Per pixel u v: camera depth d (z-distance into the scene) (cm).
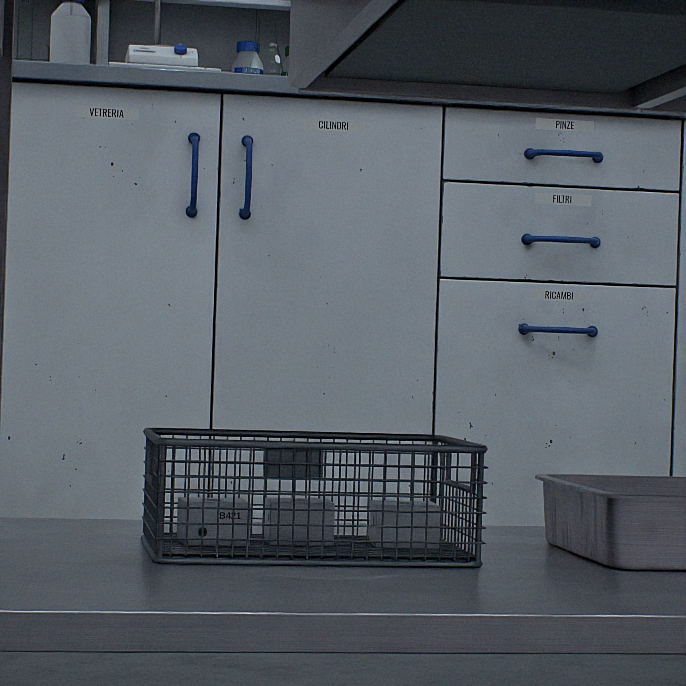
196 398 308.2
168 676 223.2
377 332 313.6
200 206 308.3
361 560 155.4
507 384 317.7
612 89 197.6
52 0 362.8
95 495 305.3
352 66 187.7
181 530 160.9
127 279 306.1
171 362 307.4
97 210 305.2
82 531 176.9
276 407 310.6
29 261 303.3
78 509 304.8
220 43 368.7
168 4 366.8
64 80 302.6
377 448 155.2
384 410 313.9
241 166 309.5
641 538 158.5
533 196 318.4
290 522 162.1
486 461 317.1
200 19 368.0
